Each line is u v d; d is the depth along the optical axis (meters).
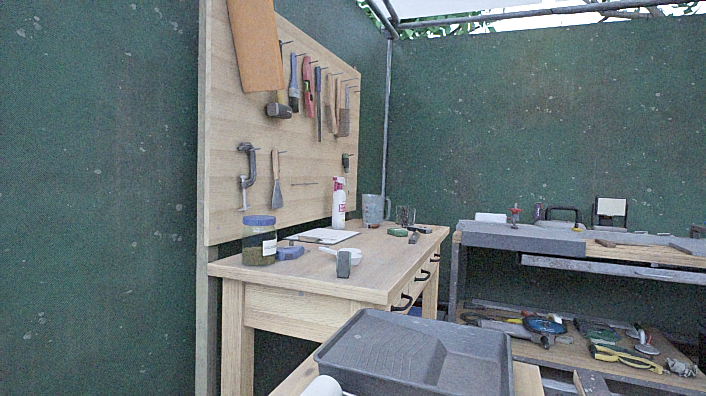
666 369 1.914
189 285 1.205
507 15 2.763
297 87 1.467
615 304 2.585
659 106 2.444
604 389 0.695
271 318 1.077
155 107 1.050
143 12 0.998
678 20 2.384
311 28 1.856
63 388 0.865
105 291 0.946
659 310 2.497
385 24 2.773
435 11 2.938
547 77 2.669
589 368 1.919
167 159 1.098
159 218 1.083
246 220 1.067
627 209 2.340
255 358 1.571
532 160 2.729
